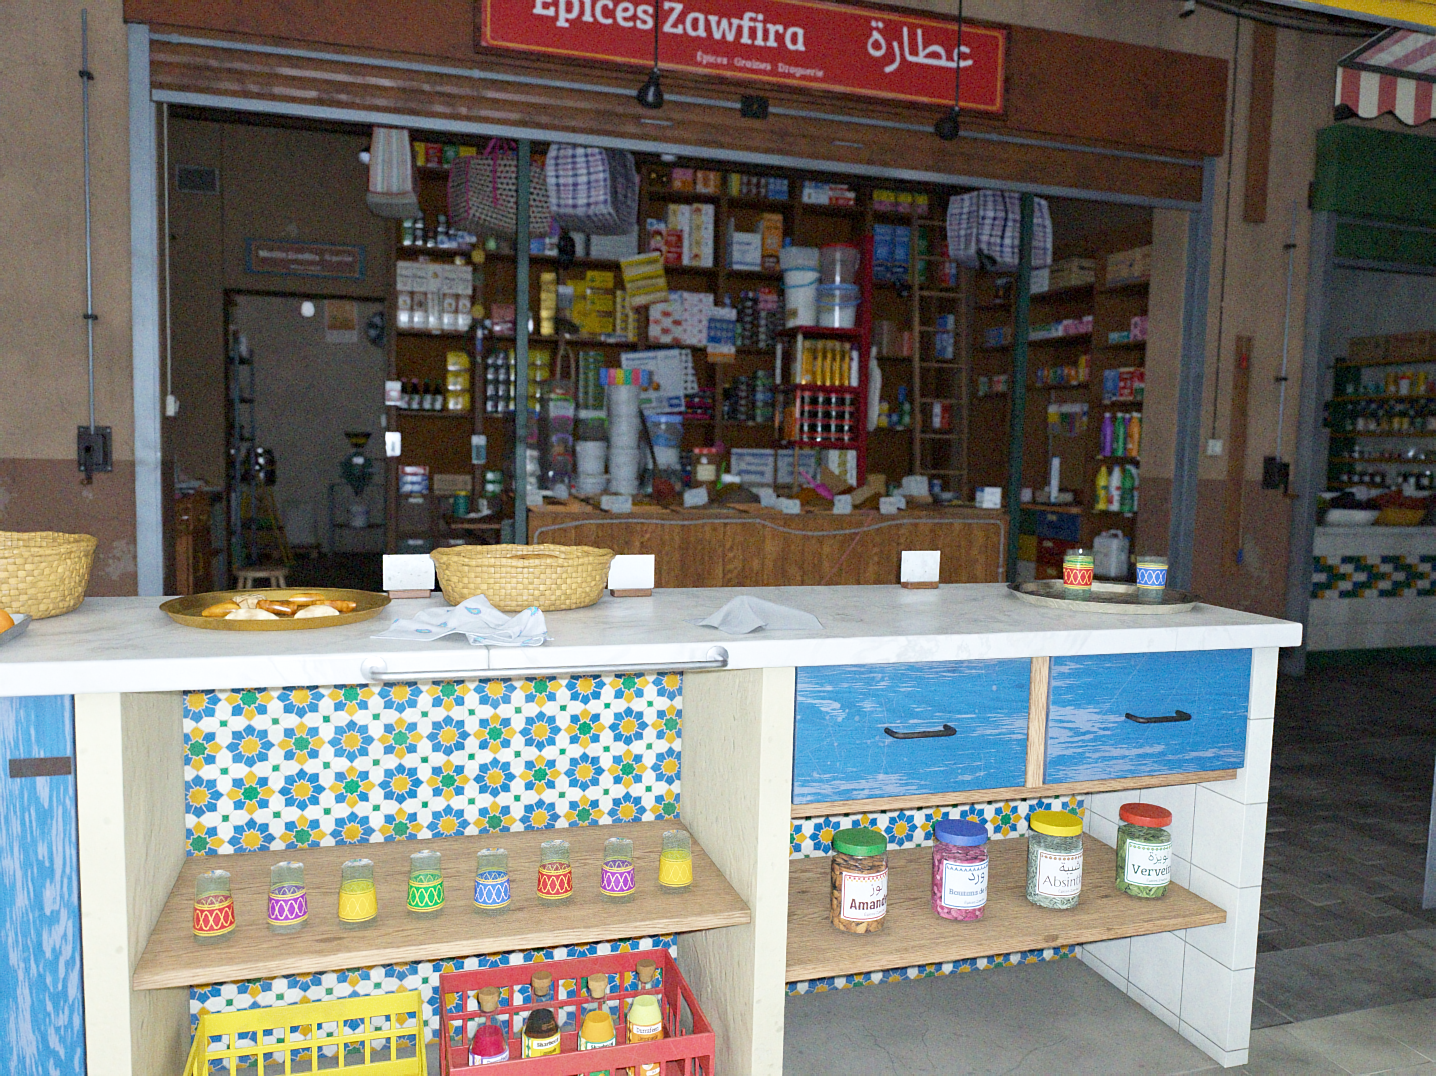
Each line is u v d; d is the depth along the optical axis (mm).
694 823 1940
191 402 6815
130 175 4134
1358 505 6347
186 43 4165
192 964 1424
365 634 1522
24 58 4078
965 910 1840
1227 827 1916
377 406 11201
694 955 1943
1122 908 1918
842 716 1635
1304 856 3291
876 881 1782
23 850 1321
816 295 6564
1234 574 5962
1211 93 5473
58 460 4236
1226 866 1918
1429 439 9125
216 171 6727
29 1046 1342
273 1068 1847
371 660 1391
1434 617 6536
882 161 5067
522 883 1717
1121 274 6487
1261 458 5955
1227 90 5676
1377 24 5927
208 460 6874
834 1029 2022
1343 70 3560
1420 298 9203
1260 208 5763
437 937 1523
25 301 4153
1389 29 3364
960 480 7796
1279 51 5751
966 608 1920
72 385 4227
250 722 1799
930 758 1686
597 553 1916
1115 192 5445
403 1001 1820
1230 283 5790
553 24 4474
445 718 1894
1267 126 5729
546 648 1462
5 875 1318
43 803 1323
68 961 1347
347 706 1843
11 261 4127
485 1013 1874
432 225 7134
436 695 1885
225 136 6734
